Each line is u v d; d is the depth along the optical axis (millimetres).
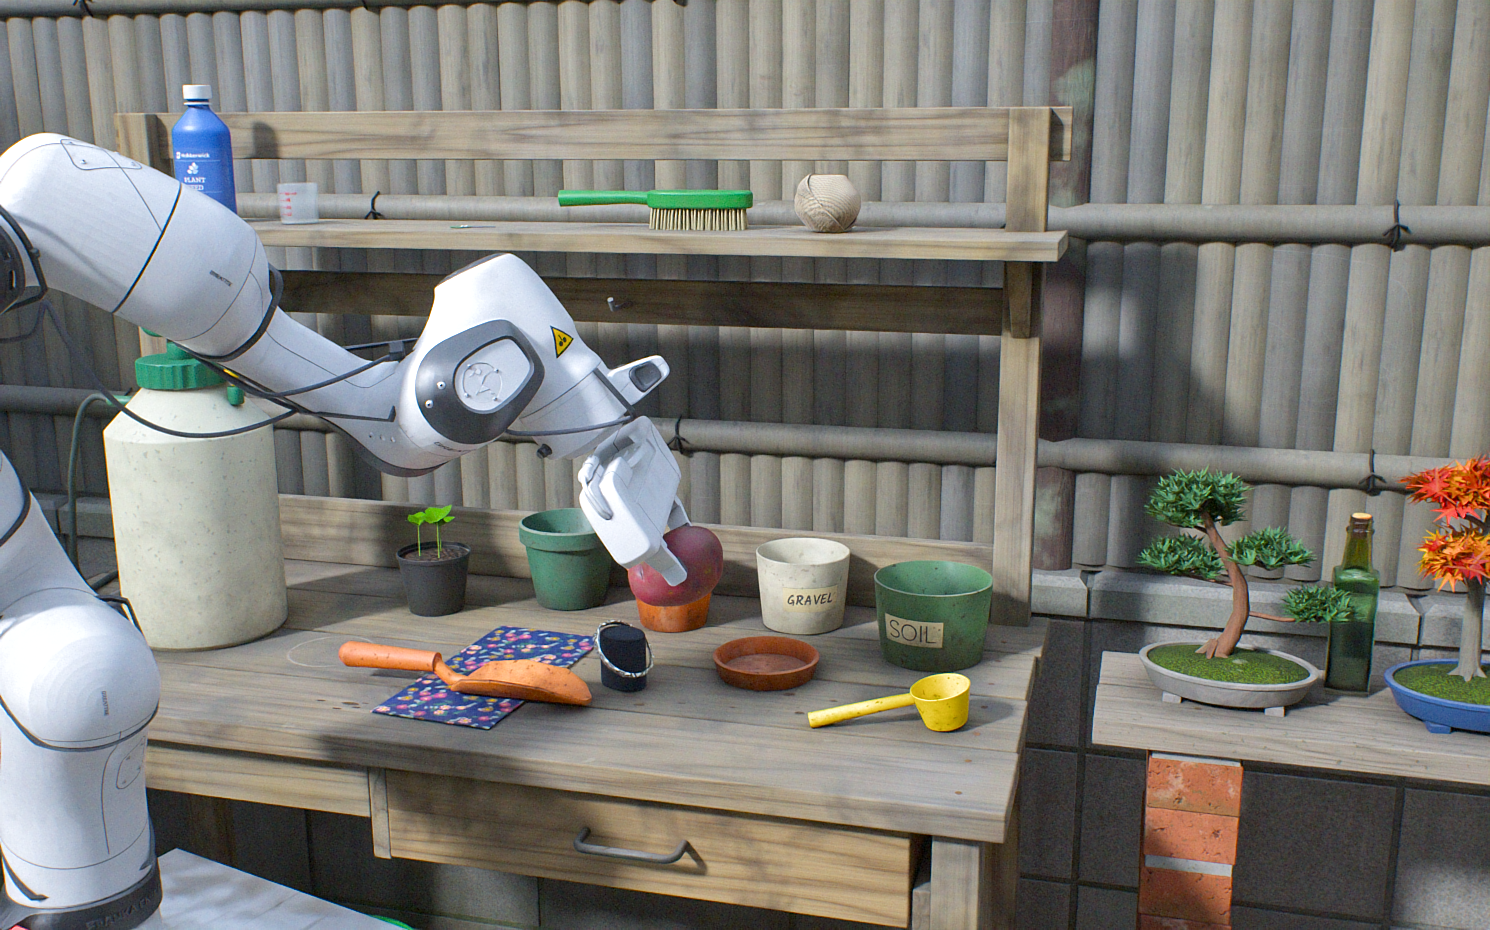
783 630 1727
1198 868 1594
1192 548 1624
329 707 1519
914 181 1908
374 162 2098
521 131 1797
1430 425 1802
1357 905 1938
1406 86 1729
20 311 2322
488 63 2018
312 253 2166
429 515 1785
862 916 1372
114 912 1170
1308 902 1955
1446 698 1526
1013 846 1817
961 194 1889
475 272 1202
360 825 2341
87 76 2198
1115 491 1928
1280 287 1813
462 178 2068
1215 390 1862
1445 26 1699
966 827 1292
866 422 1994
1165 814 1589
